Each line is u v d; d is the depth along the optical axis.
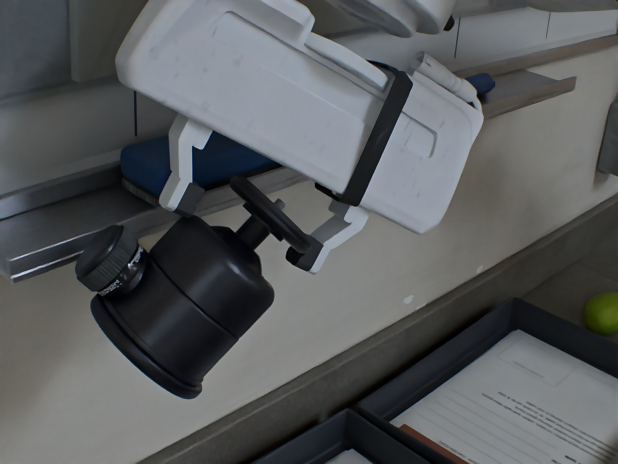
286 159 0.411
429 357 0.877
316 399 0.808
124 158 0.506
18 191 0.478
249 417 0.738
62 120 0.485
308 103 0.406
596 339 0.930
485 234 0.969
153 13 0.370
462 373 0.912
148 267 0.405
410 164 0.440
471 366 0.925
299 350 0.782
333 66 0.405
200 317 0.396
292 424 0.794
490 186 0.933
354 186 0.429
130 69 0.368
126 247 0.397
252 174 0.537
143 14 0.386
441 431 0.821
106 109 0.505
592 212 1.178
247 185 0.407
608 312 0.979
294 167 0.415
